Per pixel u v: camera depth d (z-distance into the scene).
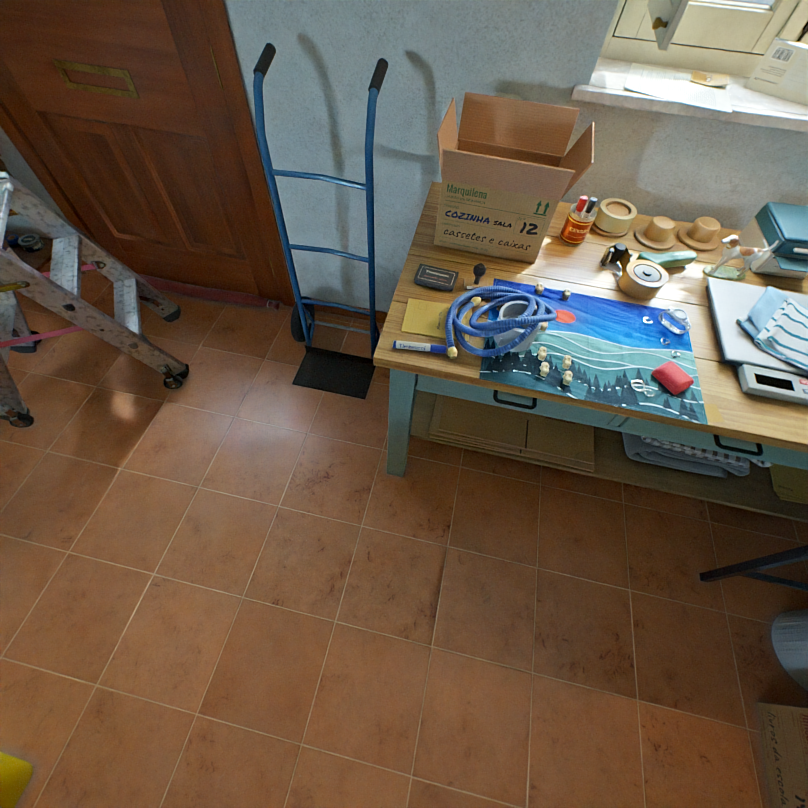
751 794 1.187
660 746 1.238
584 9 1.012
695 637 1.398
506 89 1.182
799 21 1.088
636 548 1.551
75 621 1.355
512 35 1.082
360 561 1.489
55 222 1.530
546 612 1.422
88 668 1.288
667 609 1.442
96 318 1.478
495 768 1.197
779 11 1.089
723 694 1.314
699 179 1.263
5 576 1.419
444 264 1.170
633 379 0.972
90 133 1.596
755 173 1.218
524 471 1.703
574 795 1.172
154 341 1.997
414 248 1.203
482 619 1.403
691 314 1.099
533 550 1.533
